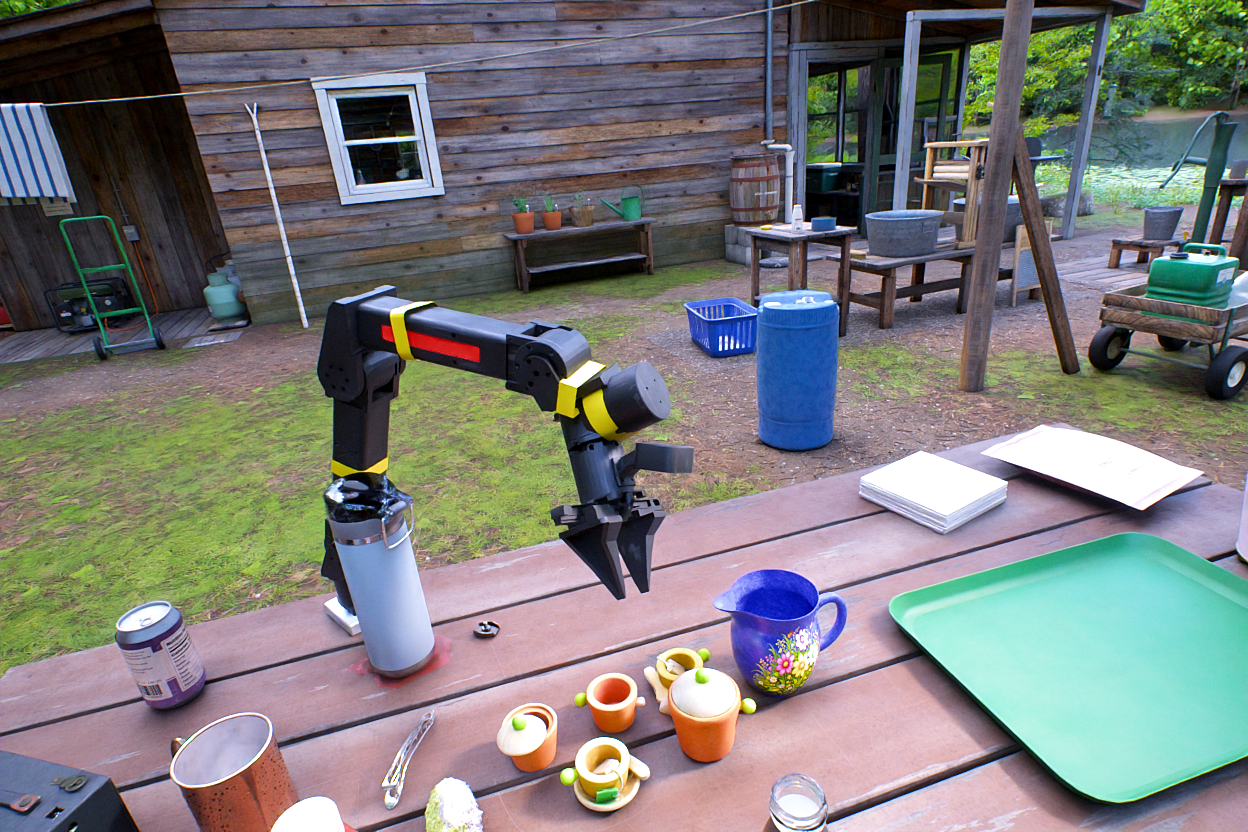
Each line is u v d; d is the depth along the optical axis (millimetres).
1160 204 9009
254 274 6353
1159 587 880
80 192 6983
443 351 708
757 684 747
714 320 4272
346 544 751
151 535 2797
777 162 7247
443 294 7021
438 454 3335
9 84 6460
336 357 741
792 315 2791
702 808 644
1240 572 898
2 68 5980
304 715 794
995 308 4998
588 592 970
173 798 701
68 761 758
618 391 651
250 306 6434
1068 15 6389
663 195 7478
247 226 6204
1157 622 821
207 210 7422
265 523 2815
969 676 766
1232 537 970
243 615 984
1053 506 1082
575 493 2847
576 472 682
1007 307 5008
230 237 6184
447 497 2905
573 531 642
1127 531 1003
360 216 6501
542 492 2874
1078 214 8801
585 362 698
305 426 3851
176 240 7417
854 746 694
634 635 877
